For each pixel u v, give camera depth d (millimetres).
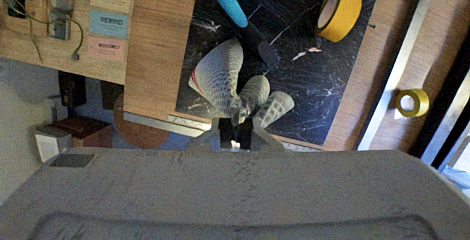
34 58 466
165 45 365
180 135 1403
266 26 350
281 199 64
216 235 55
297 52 365
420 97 328
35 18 415
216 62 238
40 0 401
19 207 56
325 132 419
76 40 451
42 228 53
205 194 66
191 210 60
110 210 58
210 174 74
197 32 356
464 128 348
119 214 57
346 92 390
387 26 342
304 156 83
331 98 394
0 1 414
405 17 334
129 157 81
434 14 329
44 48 457
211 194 66
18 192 61
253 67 377
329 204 62
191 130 428
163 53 371
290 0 333
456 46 347
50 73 1120
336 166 77
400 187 66
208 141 110
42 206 57
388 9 331
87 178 69
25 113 1005
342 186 68
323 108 401
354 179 71
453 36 341
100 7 425
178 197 64
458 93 337
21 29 424
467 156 506
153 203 62
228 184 70
